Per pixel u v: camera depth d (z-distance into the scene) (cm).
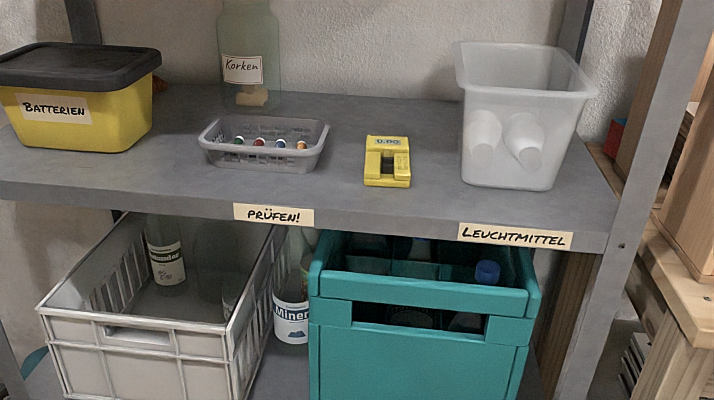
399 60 98.6
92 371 87.3
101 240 96.9
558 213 66.2
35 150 77.5
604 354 126.4
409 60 98.4
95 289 95.7
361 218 65.8
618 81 95.8
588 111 99.4
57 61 76.0
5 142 79.6
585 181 73.7
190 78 105.8
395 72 99.8
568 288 109.5
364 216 65.7
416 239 82.8
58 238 129.2
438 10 94.3
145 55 78.4
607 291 66.4
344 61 100.0
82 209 124.8
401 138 77.7
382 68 99.7
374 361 77.0
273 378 96.3
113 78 69.5
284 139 81.3
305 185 70.6
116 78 69.8
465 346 73.5
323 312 73.7
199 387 86.0
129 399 89.6
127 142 77.4
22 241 131.0
